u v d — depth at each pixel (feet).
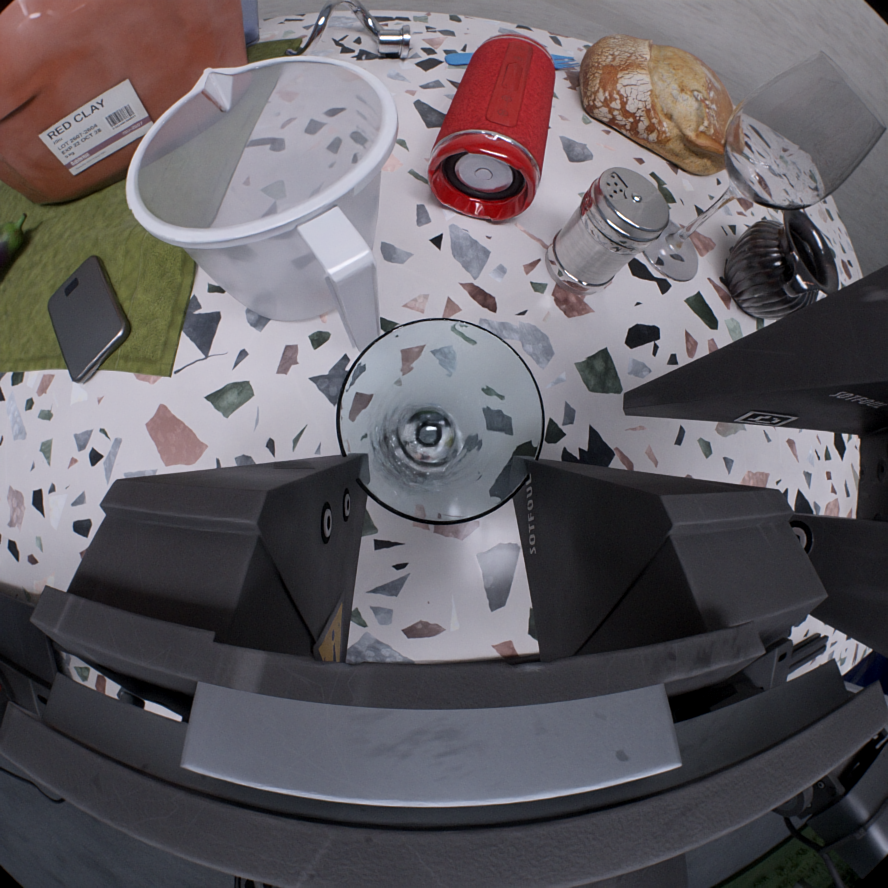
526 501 0.383
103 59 0.381
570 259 0.802
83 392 0.738
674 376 0.322
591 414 0.880
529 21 1.250
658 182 1.001
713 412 0.322
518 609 0.817
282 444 0.793
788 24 0.684
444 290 0.868
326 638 0.230
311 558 0.210
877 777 0.213
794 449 0.969
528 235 0.910
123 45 0.385
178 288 0.780
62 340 0.695
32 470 0.695
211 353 0.791
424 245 0.874
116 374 0.755
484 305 0.875
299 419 0.802
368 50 0.938
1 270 0.663
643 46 0.736
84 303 0.711
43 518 0.689
